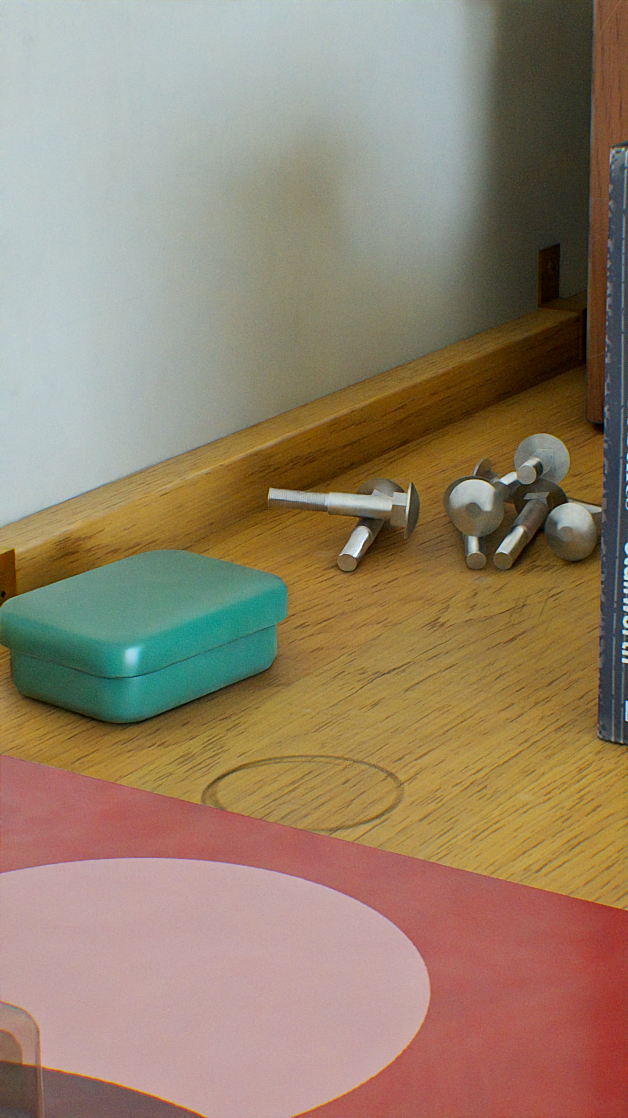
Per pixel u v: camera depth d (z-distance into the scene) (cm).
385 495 118.1
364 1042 72.3
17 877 82.5
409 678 101.2
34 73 107.3
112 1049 72.1
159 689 97.0
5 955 77.5
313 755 94.1
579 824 88.1
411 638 105.4
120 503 112.9
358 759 93.7
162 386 118.3
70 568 110.3
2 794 88.7
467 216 139.0
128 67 112.5
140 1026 73.3
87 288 112.5
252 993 75.0
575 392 141.4
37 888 81.7
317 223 126.9
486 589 111.0
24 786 89.3
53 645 96.8
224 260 120.8
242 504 120.5
